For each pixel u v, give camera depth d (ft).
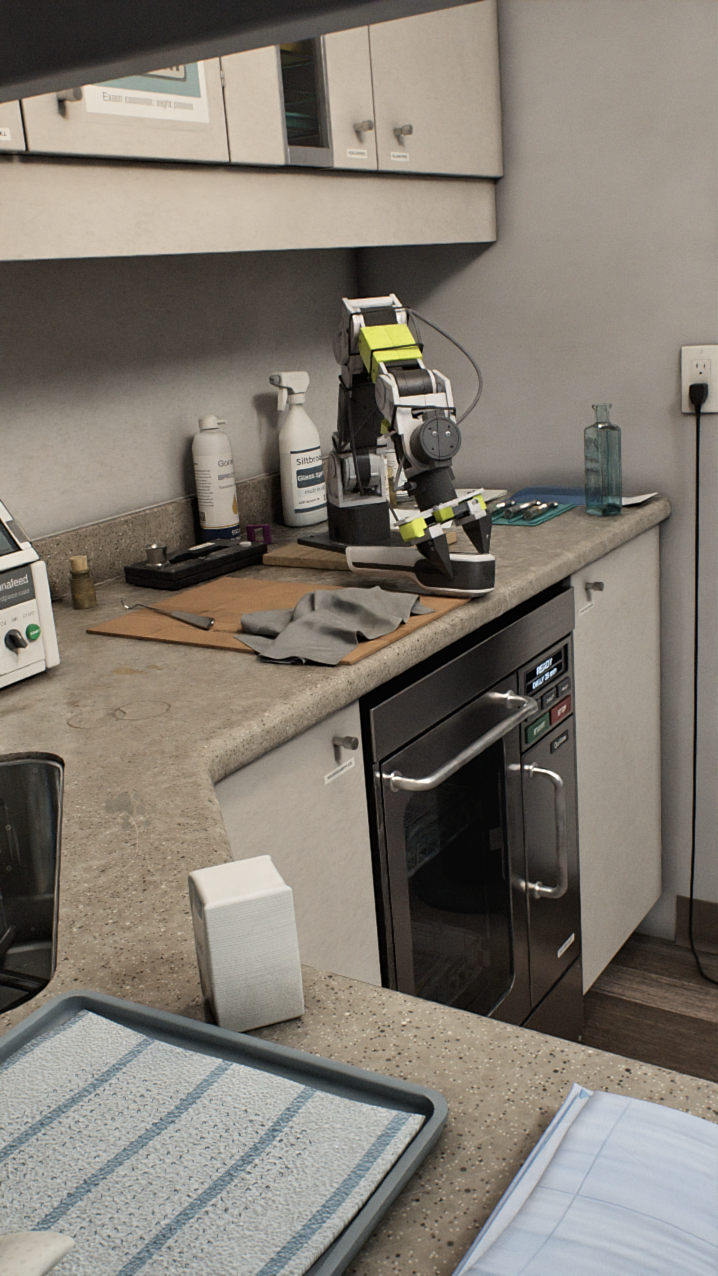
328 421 7.927
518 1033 2.303
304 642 4.769
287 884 4.403
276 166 5.548
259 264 7.187
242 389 7.161
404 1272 1.771
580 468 7.567
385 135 6.188
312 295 7.655
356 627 4.934
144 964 2.644
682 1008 7.398
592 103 6.916
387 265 7.902
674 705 7.665
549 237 7.267
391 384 5.181
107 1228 1.864
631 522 6.800
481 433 7.870
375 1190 1.912
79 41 0.881
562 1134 1.919
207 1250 1.801
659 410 7.196
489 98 7.058
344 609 5.052
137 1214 1.888
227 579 6.042
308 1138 2.023
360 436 6.094
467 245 7.564
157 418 6.580
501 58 7.126
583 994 7.017
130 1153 2.025
